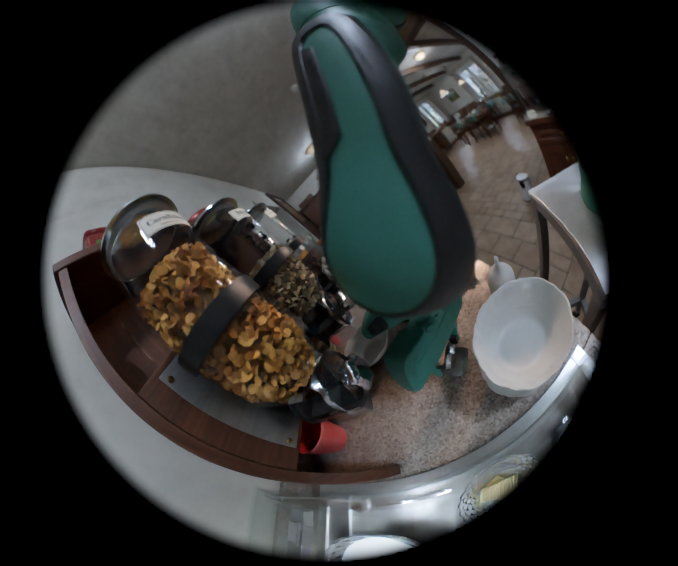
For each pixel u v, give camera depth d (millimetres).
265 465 99
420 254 56
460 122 1967
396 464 135
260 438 134
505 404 80
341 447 232
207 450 74
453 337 225
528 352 74
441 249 51
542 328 66
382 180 54
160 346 216
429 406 194
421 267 58
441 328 201
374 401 297
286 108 1118
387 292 72
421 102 2964
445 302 68
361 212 64
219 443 94
